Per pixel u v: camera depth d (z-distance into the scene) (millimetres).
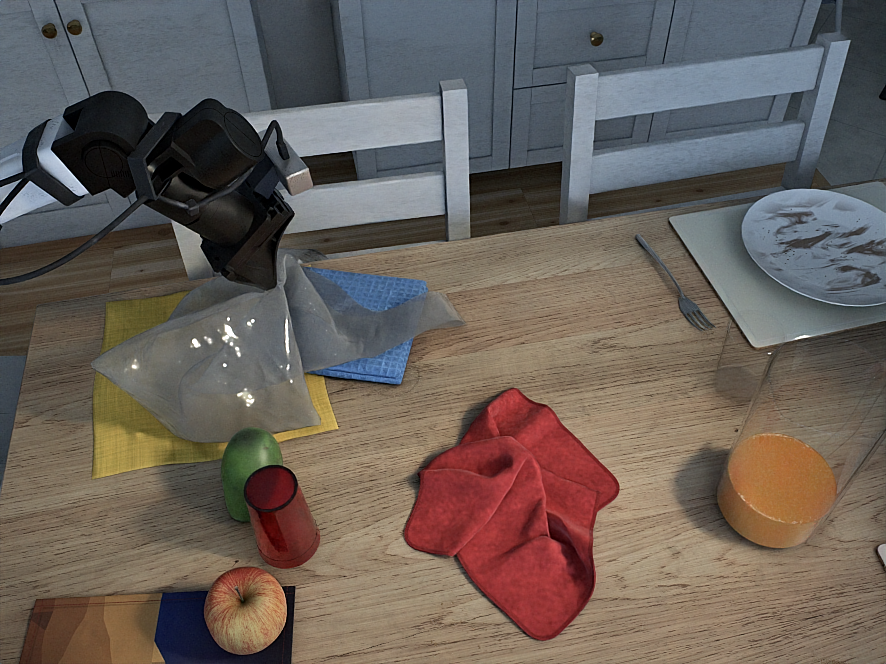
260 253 855
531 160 2255
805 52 1166
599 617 758
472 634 750
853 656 724
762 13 2055
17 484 871
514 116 2135
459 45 1958
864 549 797
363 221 1204
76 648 744
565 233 1135
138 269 2205
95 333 1024
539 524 803
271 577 730
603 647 738
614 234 1131
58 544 821
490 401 936
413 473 872
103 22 1835
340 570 797
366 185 1165
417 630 754
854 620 747
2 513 847
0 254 2264
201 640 748
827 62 1176
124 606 772
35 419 932
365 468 878
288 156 779
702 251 1094
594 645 740
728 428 902
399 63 1962
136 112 710
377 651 741
